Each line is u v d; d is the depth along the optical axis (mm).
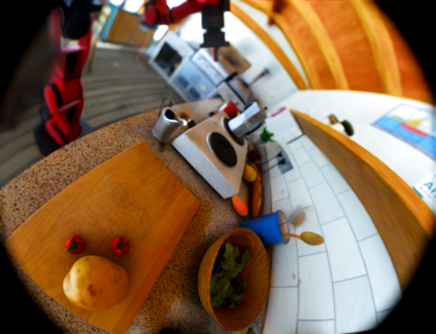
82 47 204
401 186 76
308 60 1360
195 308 170
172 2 1462
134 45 1762
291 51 1681
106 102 1031
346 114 562
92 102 888
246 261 288
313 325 100
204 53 1804
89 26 156
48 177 101
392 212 93
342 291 123
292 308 172
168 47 1945
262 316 191
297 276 244
